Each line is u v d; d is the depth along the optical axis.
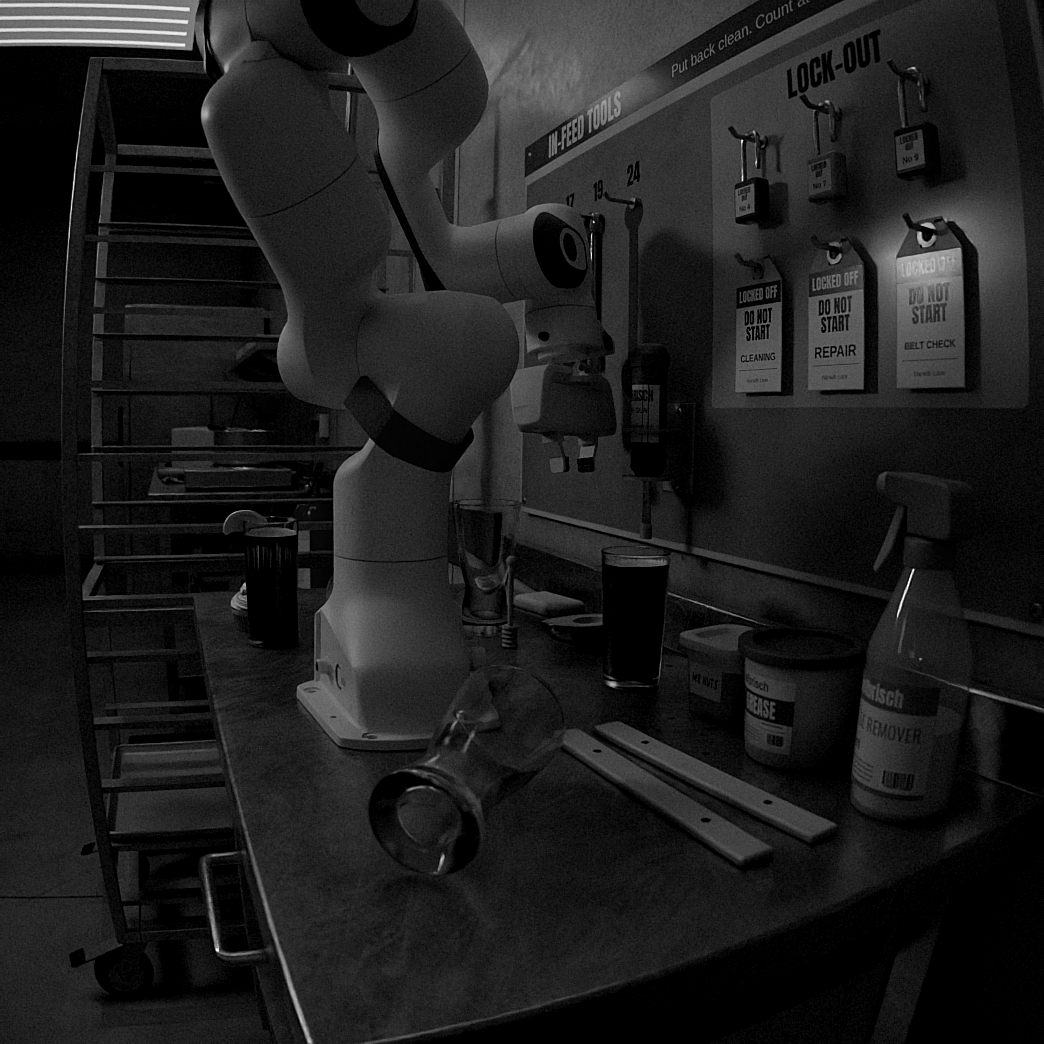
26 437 5.598
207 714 1.404
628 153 1.054
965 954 0.570
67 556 1.250
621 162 1.071
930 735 0.492
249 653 0.914
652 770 0.619
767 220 0.811
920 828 0.492
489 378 0.711
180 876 1.841
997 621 0.568
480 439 1.594
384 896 0.431
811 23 0.724
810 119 0.741
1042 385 0.531
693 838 0.505
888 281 0.668
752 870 0.459
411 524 0.743
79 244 1.224
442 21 0.668
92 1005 1.269
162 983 1.393
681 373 0.961
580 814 0.544
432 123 0.724
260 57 0.573
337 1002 0.330
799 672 0.595
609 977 0.358
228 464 2.875
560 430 0.939
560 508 1.252
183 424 4.461
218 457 1.367
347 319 0.735
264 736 0.666
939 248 0.602
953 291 0.592
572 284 0.924
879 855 0.462
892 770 0.503
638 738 0.668
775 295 0.790
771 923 0.399
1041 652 0.543
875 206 0.675
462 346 0.691
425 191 0.852
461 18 1.687
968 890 0.530
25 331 5.539
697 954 0.375
